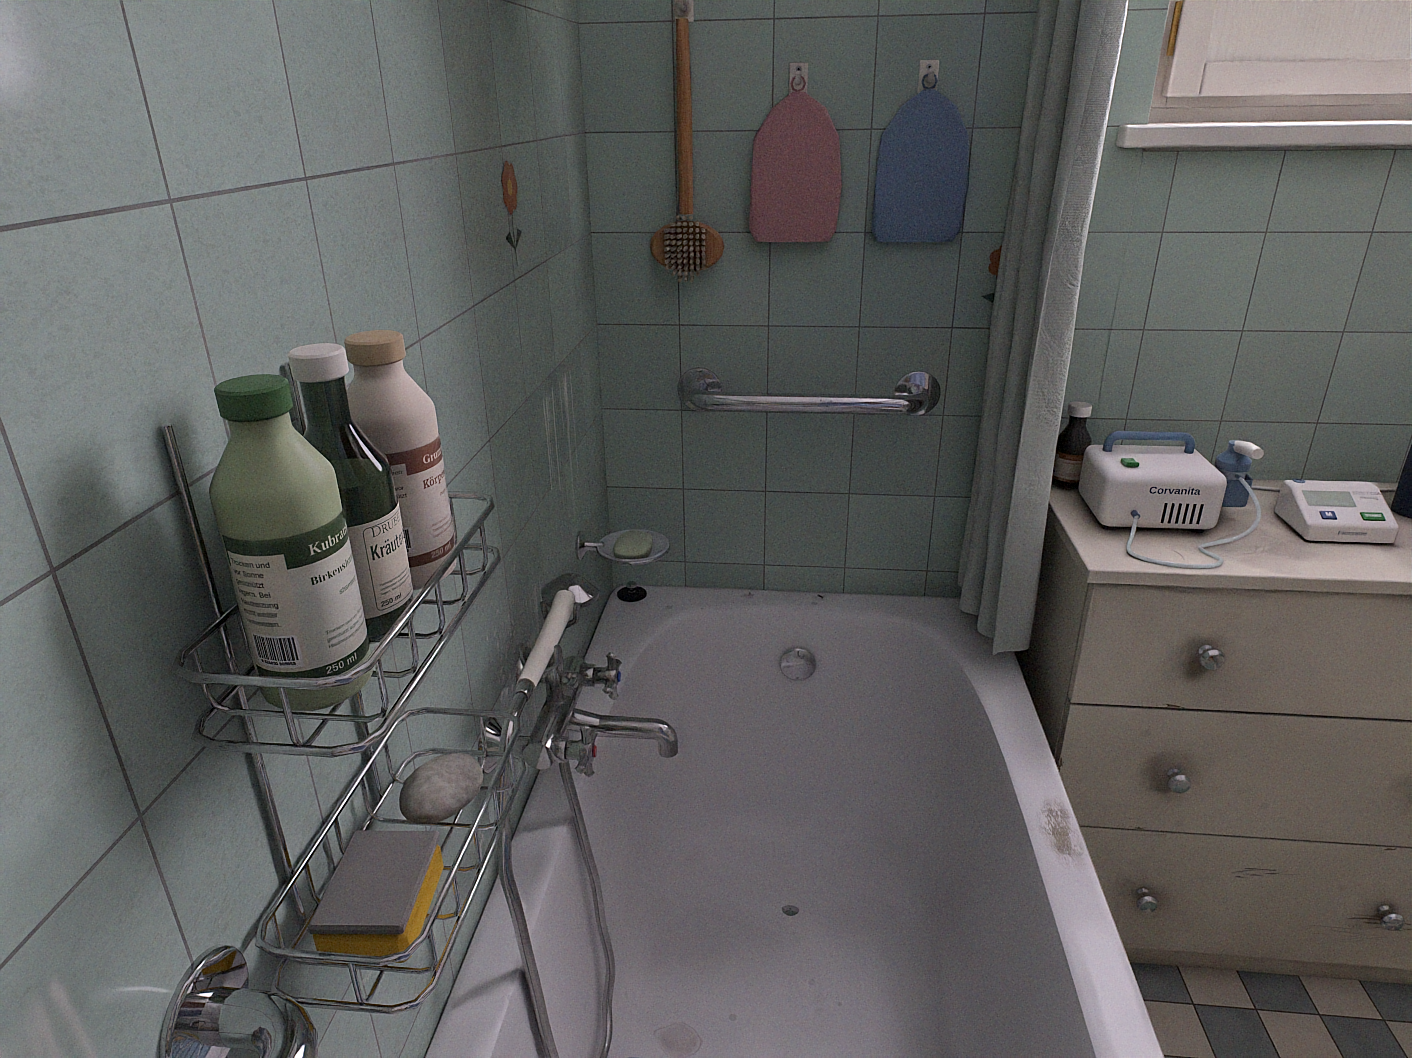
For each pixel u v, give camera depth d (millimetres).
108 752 469
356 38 700
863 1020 1386
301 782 656
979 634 1578
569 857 1182
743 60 1362
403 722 827
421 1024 892
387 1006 591
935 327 1497
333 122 670
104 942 470
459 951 991
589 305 1498
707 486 1662
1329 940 1506
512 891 929
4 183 397
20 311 407
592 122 1421
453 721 951
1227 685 1326
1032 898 1118
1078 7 1118
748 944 1512
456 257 917
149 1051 507
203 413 535
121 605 474
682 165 1402
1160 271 1424
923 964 1463
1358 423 1489
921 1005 1401
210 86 531
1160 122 1410
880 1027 1375
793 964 1477
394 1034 830
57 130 424
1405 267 1384
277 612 498
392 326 778
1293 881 1463
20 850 417
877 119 1376
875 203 1405
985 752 1374
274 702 527
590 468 1545
